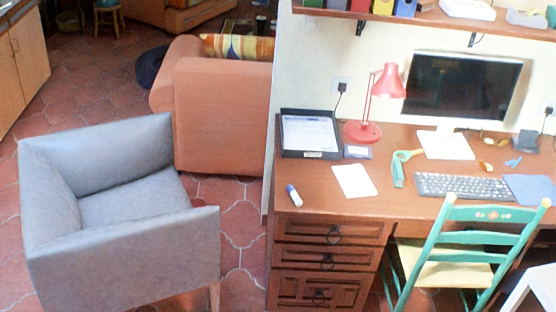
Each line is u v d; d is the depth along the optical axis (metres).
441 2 1.742
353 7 1.613
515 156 2.073
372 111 2.184
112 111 3.411
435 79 1.907
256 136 2.680
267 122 2.618
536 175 1.967
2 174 2.784
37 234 1.545
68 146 1.957
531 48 1.968
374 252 1.856
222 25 4.742
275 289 2.004
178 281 1.841
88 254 1.552
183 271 1.816
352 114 2.195
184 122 2.619
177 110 2.584
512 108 2.162
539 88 2.092
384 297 2.319
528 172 1.986
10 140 3.052
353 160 1.953
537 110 2.166
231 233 2.581
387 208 1.741
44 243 1.538
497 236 1.672
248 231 2.603
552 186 1.915
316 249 1.843
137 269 1.694
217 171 2.840
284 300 2.055
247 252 2.485
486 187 1.863
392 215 1.714
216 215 1.719
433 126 2.209
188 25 4.461
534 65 2.019
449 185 1.847
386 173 1.903
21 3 2.983
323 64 2.038
